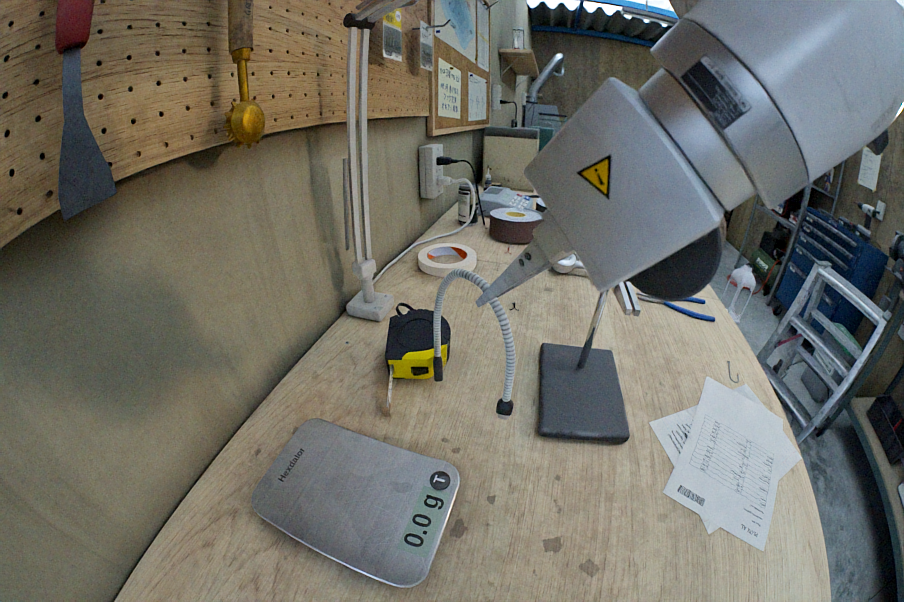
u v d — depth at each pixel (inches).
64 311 3.93
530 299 19.86
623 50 112.38
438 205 33.32
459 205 30.45
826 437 26.60
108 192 3.93
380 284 21.56
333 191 16.03
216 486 8.42
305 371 14.32
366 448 10.23
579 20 106.02
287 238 13.34
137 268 6.44
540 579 6.61
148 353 7.01
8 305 2.00
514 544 7.74
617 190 3.66
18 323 2.33
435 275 22.51
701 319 17.43
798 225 52.44
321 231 15.74
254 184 10.75
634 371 14.03
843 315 34.62
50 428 2.96
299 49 9.65
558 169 4.26
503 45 55.57
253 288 11.75
